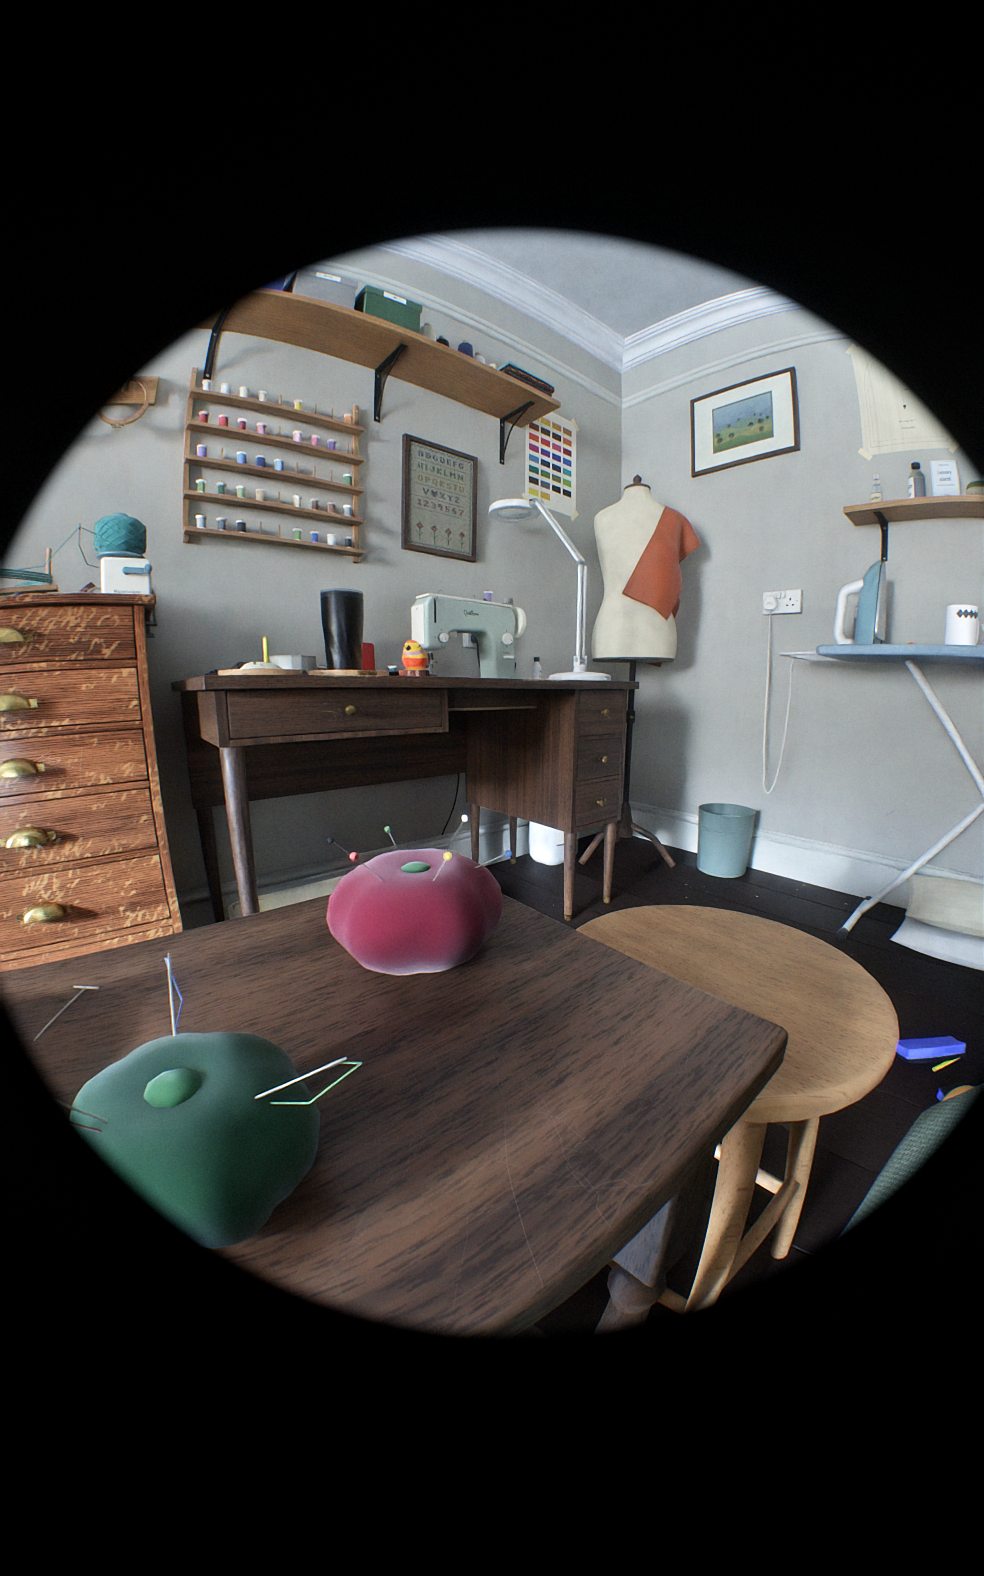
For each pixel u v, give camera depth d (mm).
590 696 1425
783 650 1814
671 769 2259
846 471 1533
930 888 1306
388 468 1503
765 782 1936
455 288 1514
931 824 1502
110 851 861
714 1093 156
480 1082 163
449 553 1683
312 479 1306
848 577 1599
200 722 958
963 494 1261
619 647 1834
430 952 211
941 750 1456
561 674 1498
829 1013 384
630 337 1962
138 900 904
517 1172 128
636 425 2132
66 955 821
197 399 1108
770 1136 742
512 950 251
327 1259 99
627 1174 127
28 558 933
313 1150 114
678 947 504
